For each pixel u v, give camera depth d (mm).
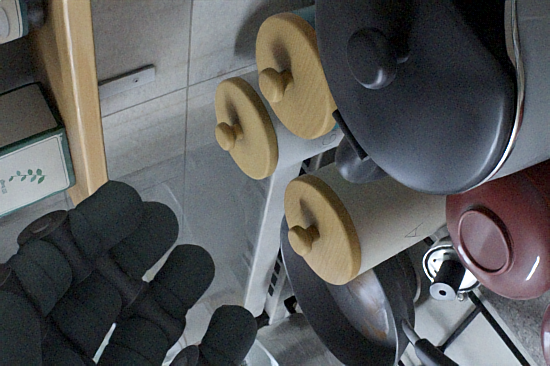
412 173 278
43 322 137
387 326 788
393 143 279
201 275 200
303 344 949
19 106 481
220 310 206
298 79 497
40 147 472
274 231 949
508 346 643
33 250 142
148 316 190
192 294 199
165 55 621
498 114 223
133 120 666
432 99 244
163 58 623
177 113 699
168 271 198
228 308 206
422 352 631
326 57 301
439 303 758
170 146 737
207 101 713
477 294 687
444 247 593
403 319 692
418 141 263
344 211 529
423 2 233
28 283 135
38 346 119
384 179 553
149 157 730
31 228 151
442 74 235
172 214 188
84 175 475
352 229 528
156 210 185
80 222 152
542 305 549
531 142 241
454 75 231
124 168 718
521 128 231
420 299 792
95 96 413
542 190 414
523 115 227
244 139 627
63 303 162
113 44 571
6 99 484
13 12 362
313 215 560
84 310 162
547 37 219
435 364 607
